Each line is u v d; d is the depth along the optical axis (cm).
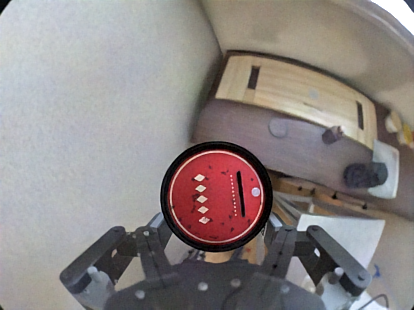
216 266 5.1
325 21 14.3
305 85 32.4
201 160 11.3
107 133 20.6
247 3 20.7
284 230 7.1
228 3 22.5
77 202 16.9
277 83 35.5
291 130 34.7
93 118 17.0
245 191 10.5
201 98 47.4
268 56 38.8
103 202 22.9
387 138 20.2
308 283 22.5
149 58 22.1
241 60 40.4
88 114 15.9
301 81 32.9
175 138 41.5
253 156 10.4
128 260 6.8
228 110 41.1
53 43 5.4
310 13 14.9
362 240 19.0
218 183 10.8
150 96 27.1
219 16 28.7
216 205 10.4
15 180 5.6
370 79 18.7
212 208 10.4
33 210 8.3
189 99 41.1
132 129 25.9
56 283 8.6
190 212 10.4
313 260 5.6
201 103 48.6
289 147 34.4
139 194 33.5
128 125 24.6
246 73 38.9
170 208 10.6
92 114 16.6
